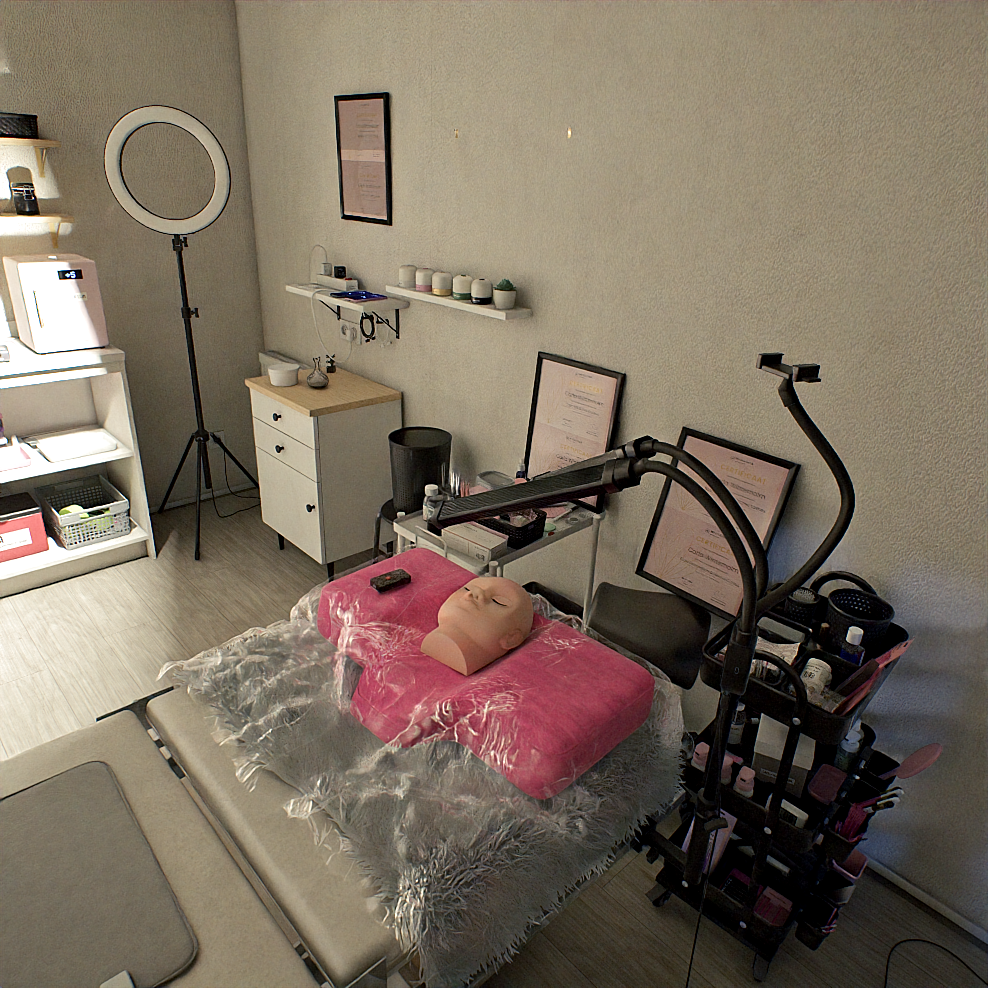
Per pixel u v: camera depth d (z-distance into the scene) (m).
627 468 1.078
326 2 2.628
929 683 1.646
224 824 1.142
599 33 1.853
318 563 3.154
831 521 1.721
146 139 3.014
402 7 2.350
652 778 1.281
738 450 1.836
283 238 3.262
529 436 2.344
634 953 1.629
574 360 2.172
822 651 1.505
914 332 1.493
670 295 1.889
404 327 2.764
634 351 2.015
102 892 0.992
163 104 3.015
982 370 1.422
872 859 1.850
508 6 2.041
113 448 2.935
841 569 1.732
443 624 1.373
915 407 1.526
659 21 1.729
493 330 2.409
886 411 1.571
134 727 1.297
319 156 2.898
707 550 1.894
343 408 2.692
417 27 2.322
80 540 2.940
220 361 3.530
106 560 3.039
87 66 2.800
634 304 1.977
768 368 0.998
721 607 1.865
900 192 1.450
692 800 2.039
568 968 1.591
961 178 1.371
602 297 2.050
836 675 1.496
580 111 1.952
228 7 3.064
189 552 3.193
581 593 2.410
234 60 3.145
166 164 3.094
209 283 3.375
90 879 1.009
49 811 1.110
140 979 0.889
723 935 1.677
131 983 0.876
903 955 1.652
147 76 2.945
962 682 1.593
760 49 1.577
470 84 2.217
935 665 1.627
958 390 1.461
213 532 3.373
